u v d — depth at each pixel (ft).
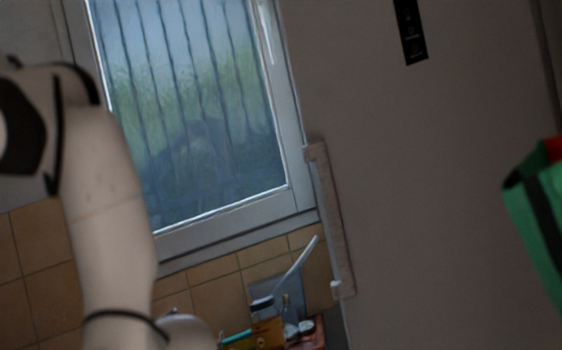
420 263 12.370
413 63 12.235
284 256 14.619
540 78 12.270
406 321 12.405
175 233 14.537
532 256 7.349
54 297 14.603
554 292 7.272
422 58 12.233
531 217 7.171
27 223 14.540
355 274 12.365
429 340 12.422
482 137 12.298
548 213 7.053
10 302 14.596
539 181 7.025
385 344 12.417
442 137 12.291
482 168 12.318
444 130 12.287
